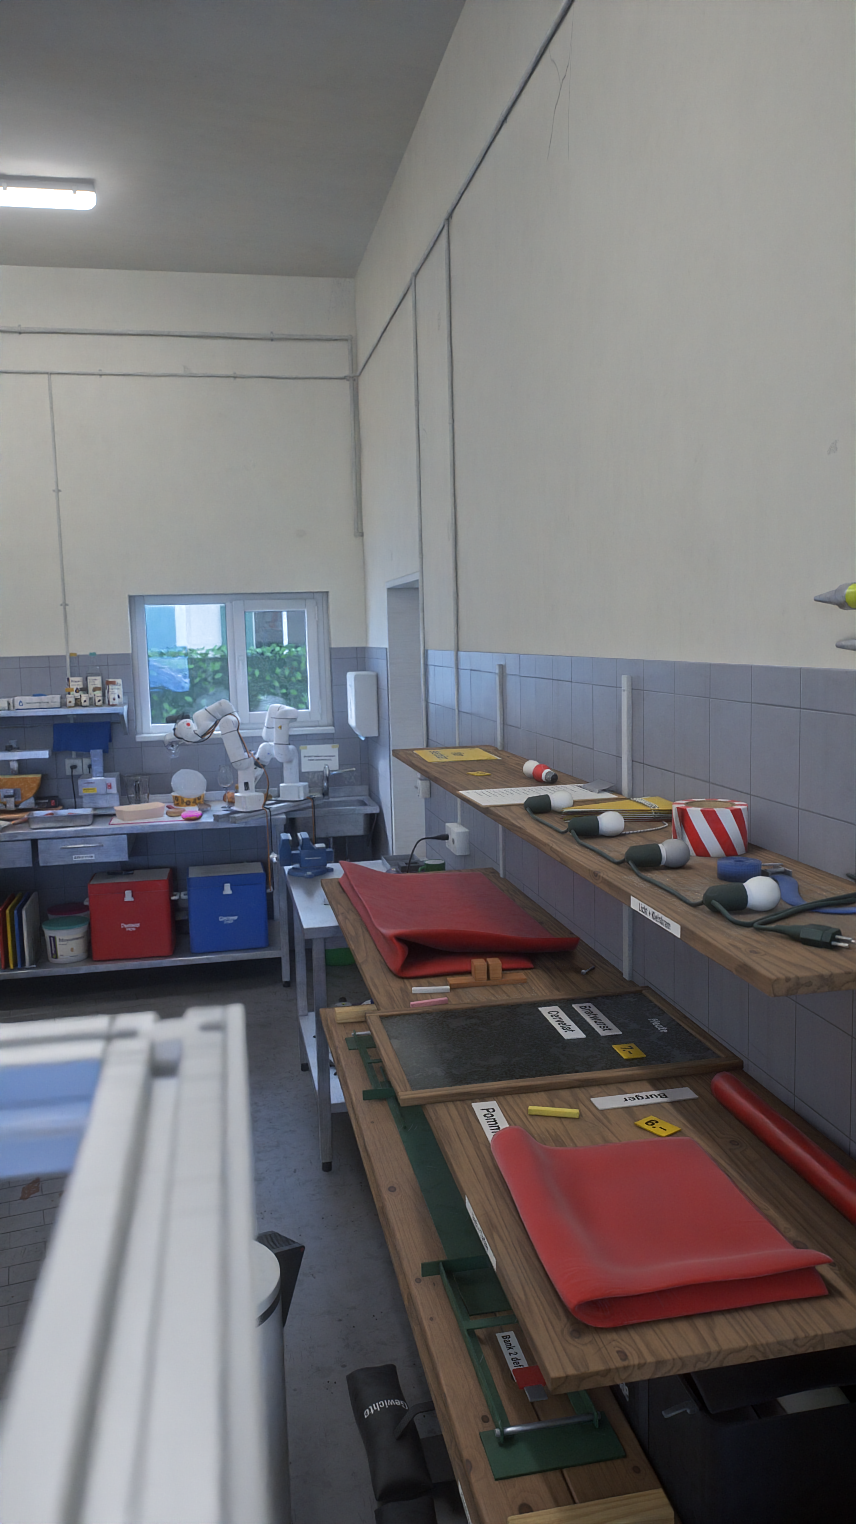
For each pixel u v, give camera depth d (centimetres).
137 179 461.7
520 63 286.2
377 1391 247.4
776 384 167.7
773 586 171.5
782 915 133.2
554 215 265.5
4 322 565.1
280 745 564.6
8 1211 348.5
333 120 413.5
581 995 223.1
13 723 588.0
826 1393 149.6
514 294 301.7
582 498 255.8
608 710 243.5
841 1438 137.5
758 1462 135.5
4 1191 361.3
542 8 266.7
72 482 580.3
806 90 155.7
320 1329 285.0
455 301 369.8
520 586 309.9
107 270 572.0
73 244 535.1
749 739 180.0
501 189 309.2
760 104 168.3
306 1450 242.8
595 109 235.7
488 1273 196.5
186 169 453.2
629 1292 118.9
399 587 537.8
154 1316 22.3
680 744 206.7
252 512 600.2
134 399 581.7
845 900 139.1
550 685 284.3
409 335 451.8
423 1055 195.0
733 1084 170.4
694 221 192.2
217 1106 32.1
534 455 290.9
